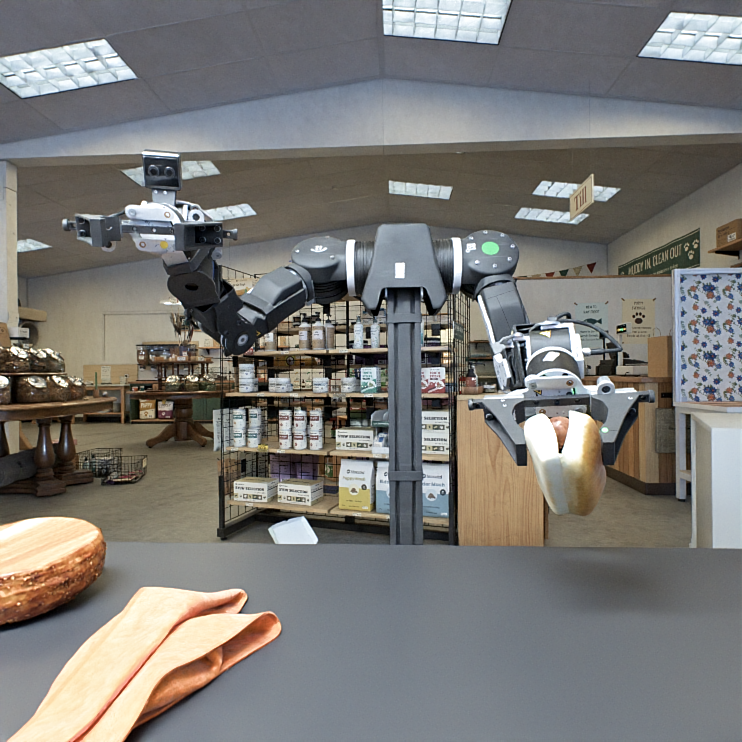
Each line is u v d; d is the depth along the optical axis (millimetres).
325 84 5354
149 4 3966
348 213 9621
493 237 902
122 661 347
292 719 318
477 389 2519
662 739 298
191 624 385
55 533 512
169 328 10712
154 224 565
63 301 10836
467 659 383
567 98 5274
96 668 345
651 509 3511
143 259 10706
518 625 434
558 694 340
